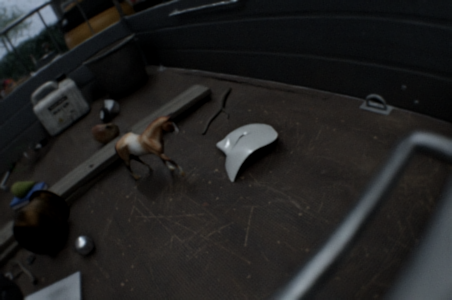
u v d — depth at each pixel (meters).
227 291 0.404
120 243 0.564
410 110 0.548
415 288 0.052
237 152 0.584
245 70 0.942
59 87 1.247
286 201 0.497
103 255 0.553
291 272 0.392
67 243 0.625
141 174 0.735
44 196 0.633
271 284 0.389
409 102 0.534
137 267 0.499
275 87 0.834
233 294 0.397
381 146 0.506
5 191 1.061
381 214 0.402
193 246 0.495
